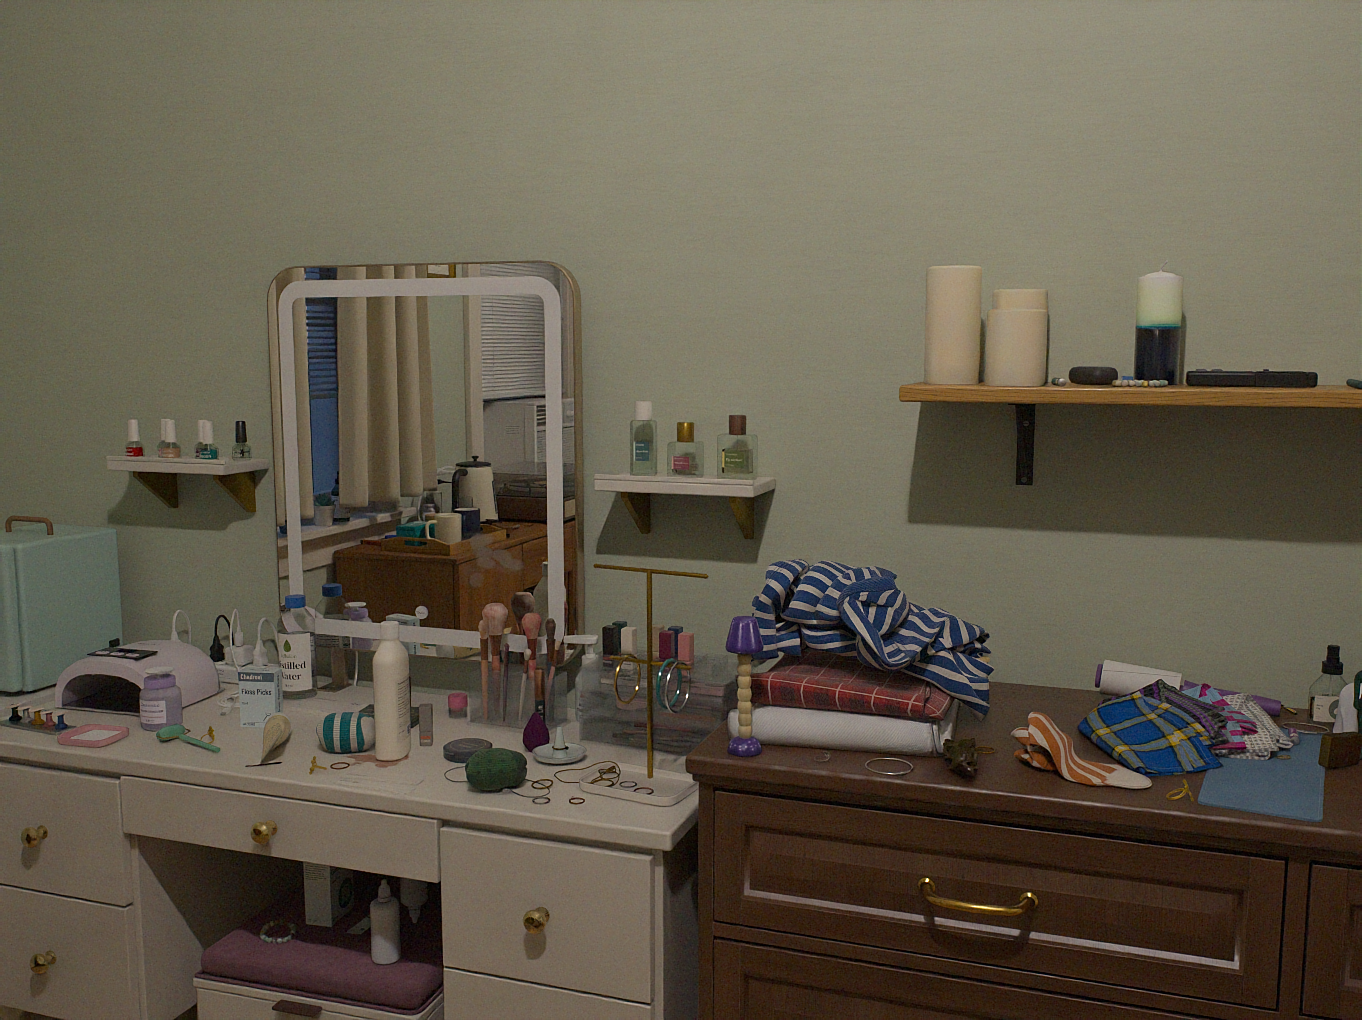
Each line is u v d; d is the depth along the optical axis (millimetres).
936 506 1897
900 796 1450
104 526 2435
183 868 1997
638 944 1612
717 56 1925
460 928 1699
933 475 1893
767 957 1548
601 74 1990
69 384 2421
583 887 1629
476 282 2034
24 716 2018
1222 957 1376
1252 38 1681
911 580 1923
